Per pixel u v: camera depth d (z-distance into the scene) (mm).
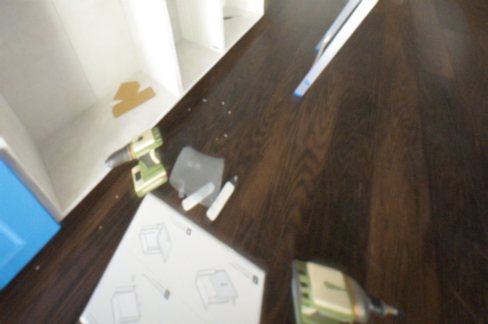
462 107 888
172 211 710
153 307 542
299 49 1361
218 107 1053
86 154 835
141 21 986
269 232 634
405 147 785
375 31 1418
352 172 739
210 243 631
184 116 1034
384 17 1549
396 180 703
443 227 596
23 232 569
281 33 1547
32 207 575
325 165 769
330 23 1576
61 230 706
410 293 509
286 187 727
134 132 892
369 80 1073
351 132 859
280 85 1123
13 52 779
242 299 534
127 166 861
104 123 952
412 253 562
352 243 592
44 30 842
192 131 958
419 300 499
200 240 639
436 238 579
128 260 622
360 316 379
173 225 678
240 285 554
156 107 992
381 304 388
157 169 762
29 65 825
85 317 542
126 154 688
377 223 620
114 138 880
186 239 645
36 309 565
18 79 806
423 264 544
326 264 565
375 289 520
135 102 1033
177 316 525
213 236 643
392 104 942
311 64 1228
